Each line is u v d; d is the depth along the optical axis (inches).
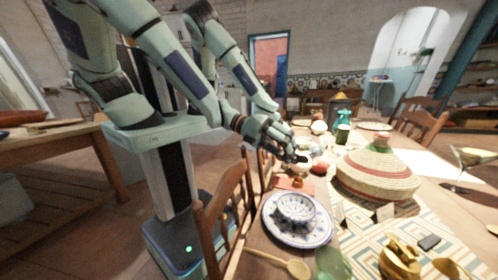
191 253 38.16
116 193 66.19
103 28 15.83
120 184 66.21
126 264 47.42
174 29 167.94
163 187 42.28
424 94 136.93
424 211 24.90
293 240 19.63
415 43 164.79
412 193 24.43
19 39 132.82
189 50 183.75
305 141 45.48
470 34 117.94
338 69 145.21
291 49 150.95
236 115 18.44
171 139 28.84
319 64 148.17
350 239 20.60
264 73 343.60
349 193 27.89
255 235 21.06
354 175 25.79
